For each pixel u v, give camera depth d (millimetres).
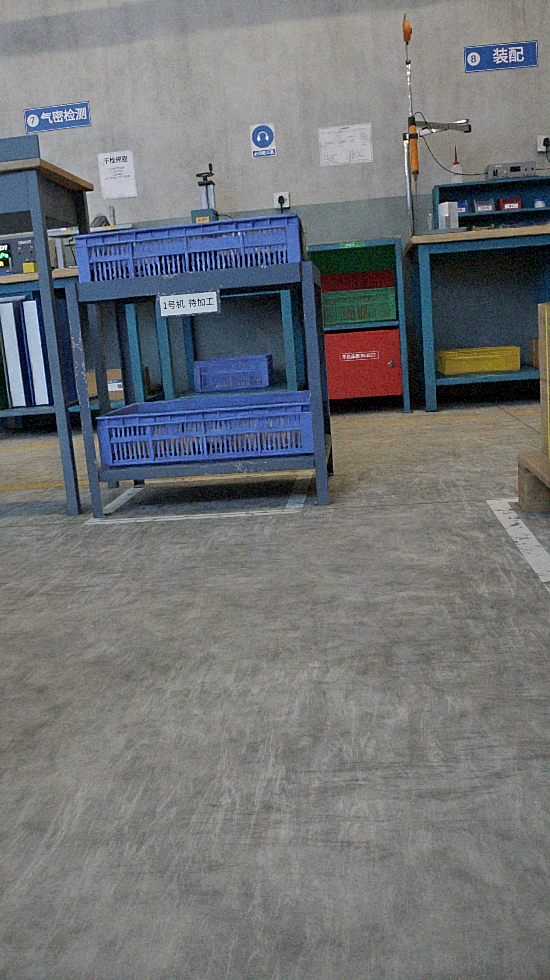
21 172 2174
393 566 1631
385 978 606
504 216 4501
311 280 2108
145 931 676
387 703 1054
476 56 4374
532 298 4607
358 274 4466
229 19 4464
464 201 4507
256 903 701
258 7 4436
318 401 2169
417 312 4625
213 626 1383
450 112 4450
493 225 4517
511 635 1238
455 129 4098
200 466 2237
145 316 4847
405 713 1023
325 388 2615
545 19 4303
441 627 1294
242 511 2231
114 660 1270
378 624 1330
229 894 716
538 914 657
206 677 1180
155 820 837
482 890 692
